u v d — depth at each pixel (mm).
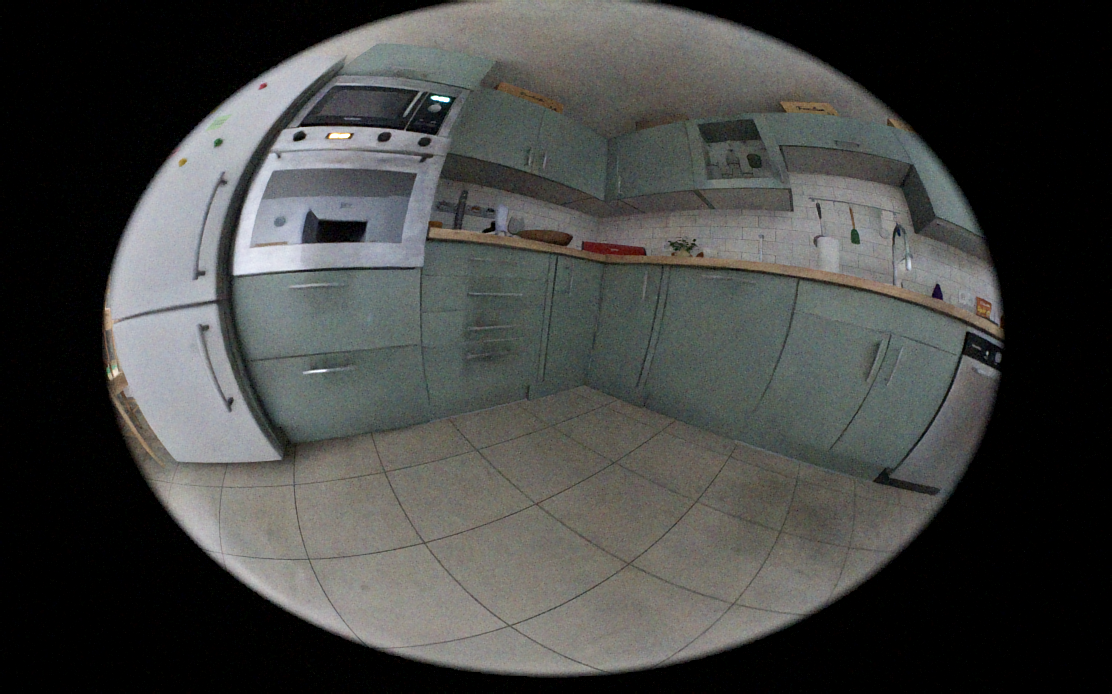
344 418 620
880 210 362
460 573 242
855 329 436
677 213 1346
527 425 978
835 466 441
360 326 609
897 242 356
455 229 727
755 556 212
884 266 480
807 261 843
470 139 736
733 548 274
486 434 880
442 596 151
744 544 275
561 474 678
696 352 907
